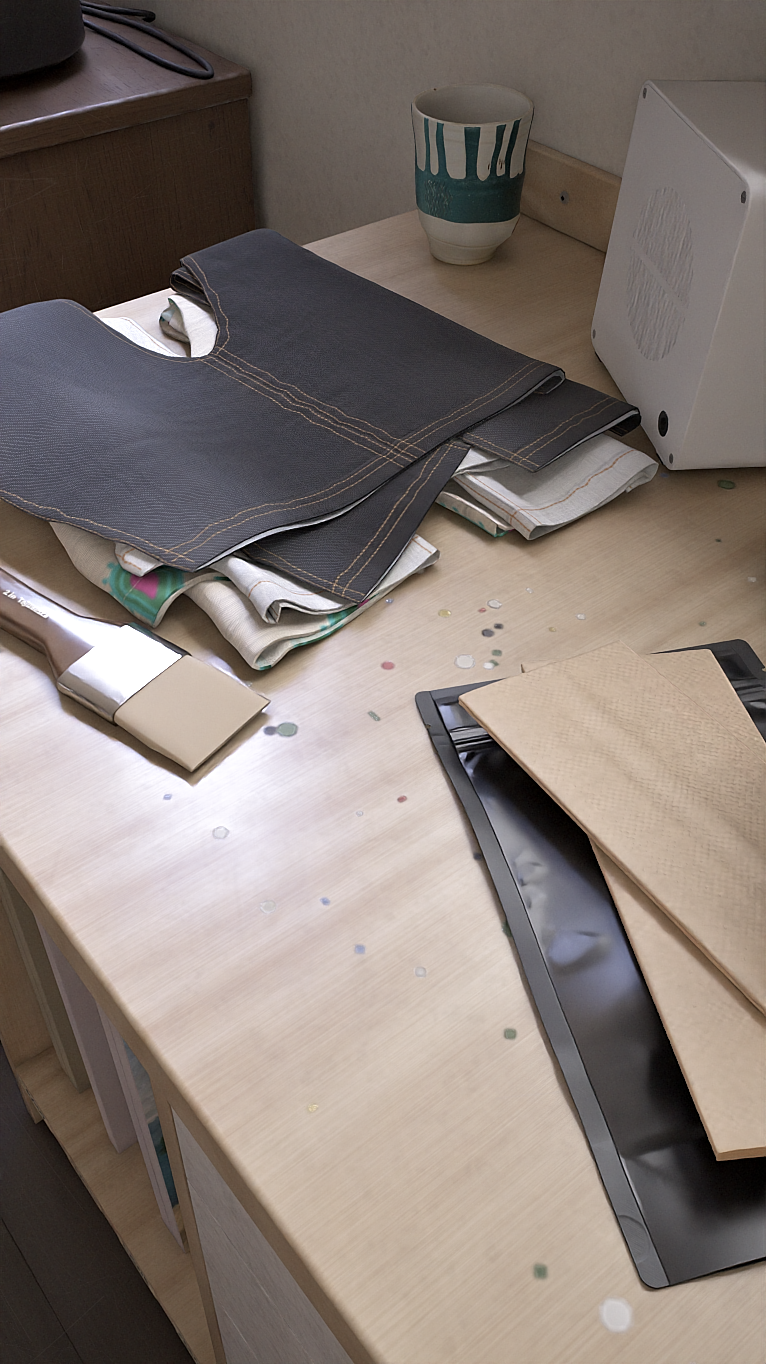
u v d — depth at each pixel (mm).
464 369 695
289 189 1171
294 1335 600
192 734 514
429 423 657
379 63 995
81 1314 1111
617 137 837
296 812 493
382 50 986
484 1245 370
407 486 624
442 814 493
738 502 652
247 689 534
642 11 780
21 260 1071
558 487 646
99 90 1054
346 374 700
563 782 472
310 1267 366
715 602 591
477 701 506
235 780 506
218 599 560
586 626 578
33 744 520
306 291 759
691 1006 403
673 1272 364
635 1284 362
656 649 566
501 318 801
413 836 485
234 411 679
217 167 1141
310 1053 416
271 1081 408
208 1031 422
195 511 581
